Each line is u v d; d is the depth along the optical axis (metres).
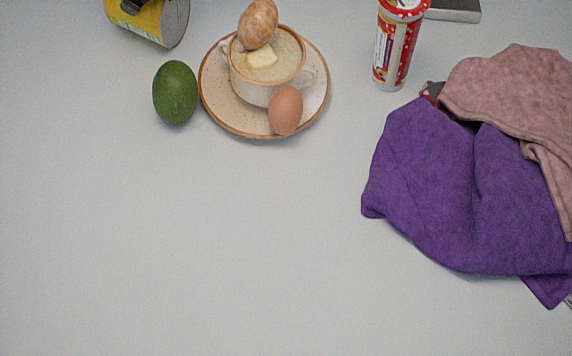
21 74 0.776
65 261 0.613
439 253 0.615
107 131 0.721
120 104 0.749
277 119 0.674
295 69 0.717
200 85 0.750
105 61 0.795
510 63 0.748
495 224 0.581
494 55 0.758
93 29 0.833
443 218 0.626
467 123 0.706
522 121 0.660
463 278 0.613
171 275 0.606
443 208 0.629
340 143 0.719
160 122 0.732
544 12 0.881
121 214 0.649
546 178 0.606
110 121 0.731
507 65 0.747
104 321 0.575
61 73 0.779
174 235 0.635
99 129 0.722
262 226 0.644
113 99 0.753
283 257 0.621
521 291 0.606
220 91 0.755
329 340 0.568
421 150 0.667
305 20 0.859
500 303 0.597
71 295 0.590
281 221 0.649
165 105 0.690
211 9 0.869
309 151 0.711
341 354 0.561
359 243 0.634
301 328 0.575
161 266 0.612
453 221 0.625
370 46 0.828
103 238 0.630
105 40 0.820
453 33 0.848
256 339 0.567
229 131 0.727
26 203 0.655
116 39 0.822
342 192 0.675
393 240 0.638
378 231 0.644
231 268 0.612
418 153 0.668
